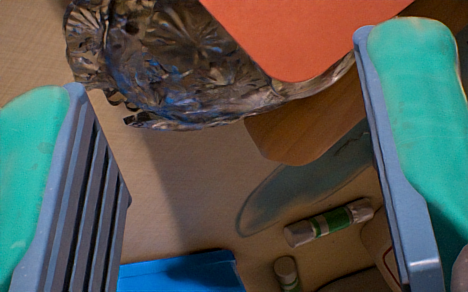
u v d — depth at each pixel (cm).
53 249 11.8
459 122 11.6
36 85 36.1
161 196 46.6
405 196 10.9
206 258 52.5
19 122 13.4
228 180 48.3
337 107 39.9
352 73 38.3
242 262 56.7
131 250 49.5
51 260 11.7
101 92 38.2
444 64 12.4
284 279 58.2
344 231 59.8
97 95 38.2
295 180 51.4
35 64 35.2
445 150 11.2
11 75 35.1
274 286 61.7
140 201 46.1
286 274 57.9
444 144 11.3
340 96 39.3
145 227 48.3
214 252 53.0
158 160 43.9
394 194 11.0
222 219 51.3
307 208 54.9
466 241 10.5
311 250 59.8
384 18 25.7
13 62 34.6
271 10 25.3
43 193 12.3
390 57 12.5
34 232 11.9
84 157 13.4
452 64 12.5
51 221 12.0
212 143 44.9
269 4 25.2
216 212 50.4
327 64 26.2
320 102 39.0
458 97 12.0
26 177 12.5
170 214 48.4
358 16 25.6
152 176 44.8
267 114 40.1
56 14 33.6
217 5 25.0
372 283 65.1
